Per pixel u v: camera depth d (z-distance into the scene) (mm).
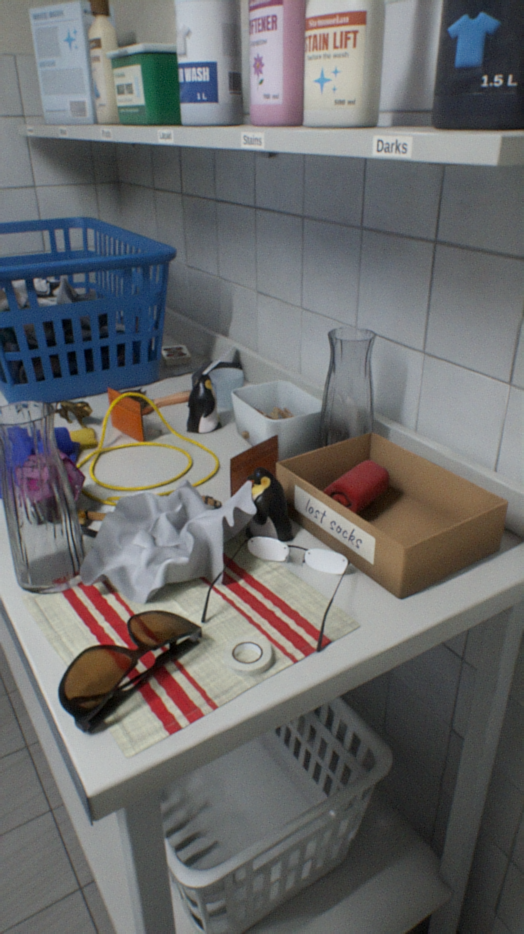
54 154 1636
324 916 1086
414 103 858
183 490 836
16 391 1206
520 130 602
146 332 1270
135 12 1447
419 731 1208
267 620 707
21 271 1089
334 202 1039
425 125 852
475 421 907
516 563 795
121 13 1504
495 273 818
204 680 632
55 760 1353
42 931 1275
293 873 1144
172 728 583
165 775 566
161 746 567
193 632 654
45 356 1194
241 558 806
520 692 964
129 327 1247
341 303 1088
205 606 700
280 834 938
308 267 1139
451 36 592
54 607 728
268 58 870
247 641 666
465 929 1244
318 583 764
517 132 535
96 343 1230
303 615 713
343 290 1075
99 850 1186
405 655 696
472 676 1046
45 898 1329
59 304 1162
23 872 1375
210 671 642
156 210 1593
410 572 725
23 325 1255
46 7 1388
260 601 734
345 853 1146
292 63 865
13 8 1484
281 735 1328
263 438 1023
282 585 759
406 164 895
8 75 1522
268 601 734
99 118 1308
